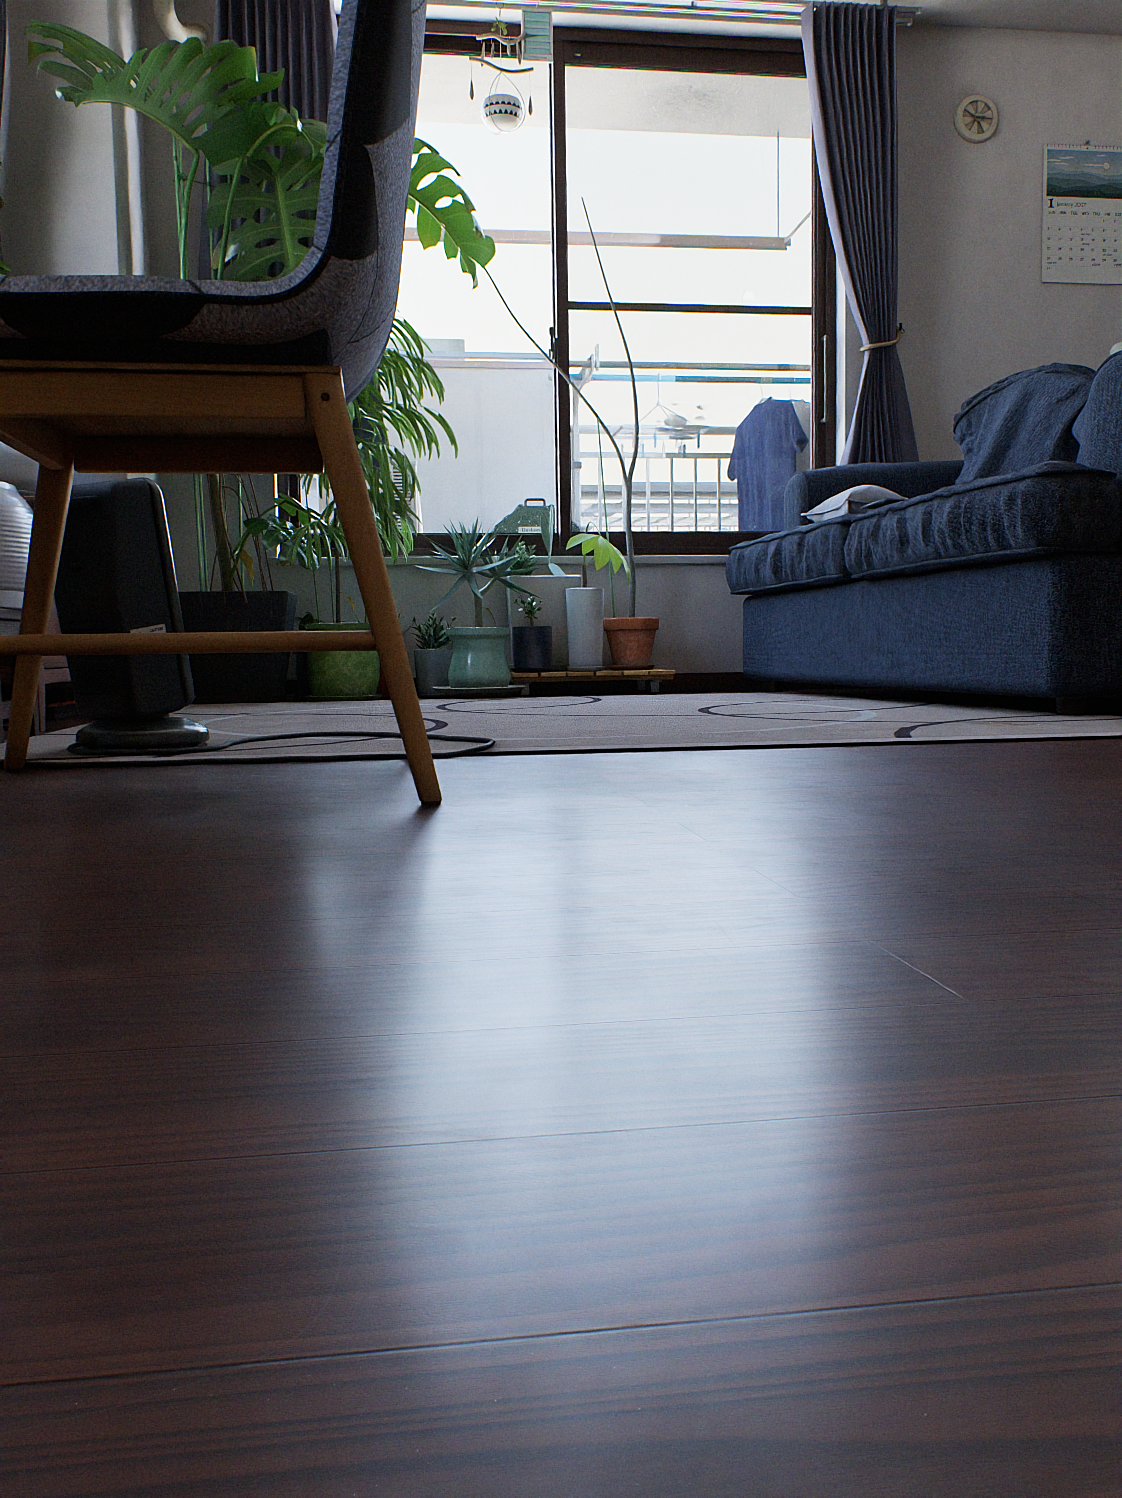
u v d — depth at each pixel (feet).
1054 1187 1.006
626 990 1.606
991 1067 1.293
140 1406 0.731
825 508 11.068
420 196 10.903
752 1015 1.488
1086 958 1.732
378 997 1.591
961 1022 1.448
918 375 12.707
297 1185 1.032
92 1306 0.844
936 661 8.059
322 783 4.232
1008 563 7.244
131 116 10.901
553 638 11.889
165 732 5.389
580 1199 0.997
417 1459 0.679
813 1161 1.064
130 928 2.018
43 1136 1.146
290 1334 0.806
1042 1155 1.069
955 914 2.028
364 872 2.500
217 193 10.304
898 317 12.630
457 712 8.437
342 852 2.756
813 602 10.021
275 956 1.816
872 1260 0.891
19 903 2.238
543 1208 0.982
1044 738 5.697
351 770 4.686
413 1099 1.226
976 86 12.556
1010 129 12.640
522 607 11.529
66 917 2.111
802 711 7.846
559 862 2.583
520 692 11.505
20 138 10.047
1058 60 12.654
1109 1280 0.858
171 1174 1.057
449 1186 1.025
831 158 11.948
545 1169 1.056
